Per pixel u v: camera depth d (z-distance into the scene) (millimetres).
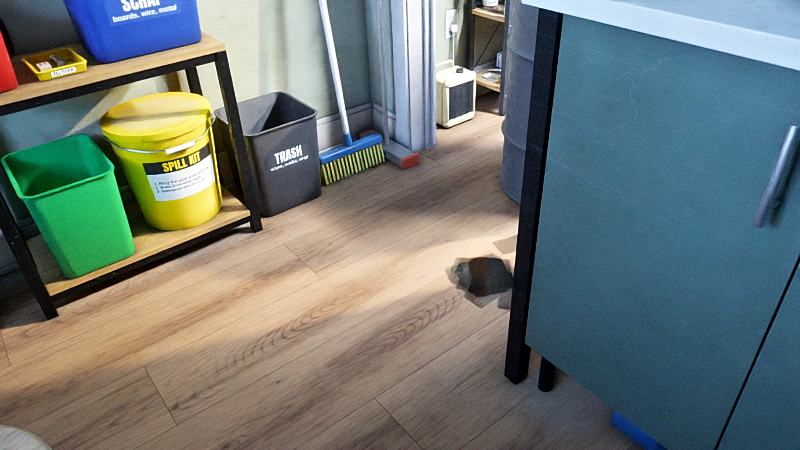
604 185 942
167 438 1300
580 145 950
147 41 1524
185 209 1769
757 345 834
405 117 2261
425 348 1492
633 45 811
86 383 1437
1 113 1349
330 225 1958
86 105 1767
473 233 1892
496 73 2714
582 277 1060
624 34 816
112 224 1621
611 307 1031
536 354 1462
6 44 1491
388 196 2095
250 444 1280
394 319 1582
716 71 736
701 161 796
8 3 1543
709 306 872
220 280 1743
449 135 2475
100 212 1584
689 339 924
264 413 1345
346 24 2207
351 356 1479
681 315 919
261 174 1904
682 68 769
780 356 813
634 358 1034
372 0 2173
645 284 952
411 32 2084
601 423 1292
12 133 1677
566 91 931
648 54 799
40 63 1453
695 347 921
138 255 1710
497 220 1948
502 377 1407
